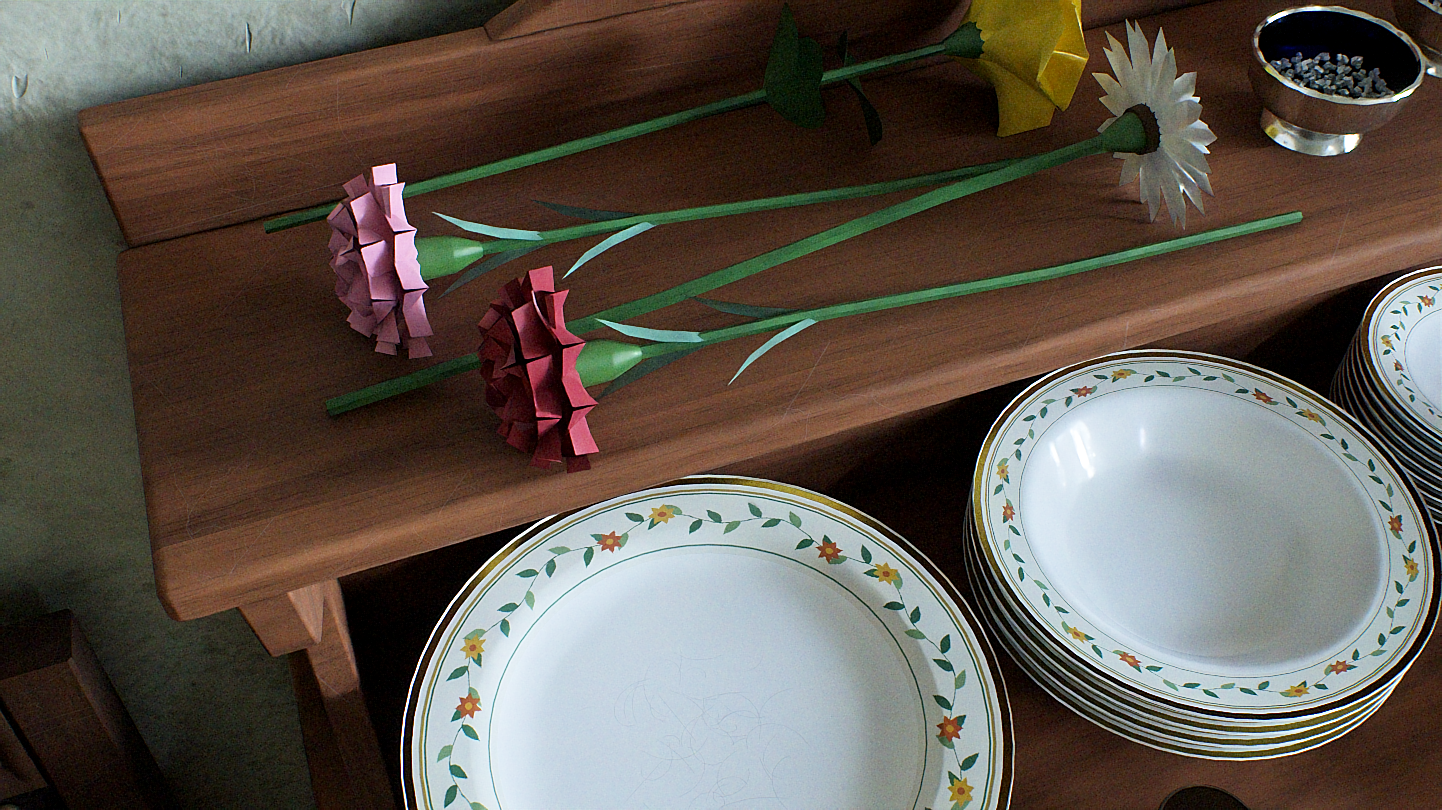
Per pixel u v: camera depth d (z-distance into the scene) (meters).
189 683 0.754
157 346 0.465
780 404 0.448
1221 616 0.685
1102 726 0.648
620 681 0.636
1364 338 0.773
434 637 0.632
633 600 0.663
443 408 0.447
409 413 0.446
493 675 0.624
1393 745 0.686
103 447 0.612
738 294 0.481
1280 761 0.681
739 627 0.654
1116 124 0.479
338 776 0.676
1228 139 0.537
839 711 0.625
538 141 0.530
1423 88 0.558
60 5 0.465
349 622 0.667
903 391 0.456
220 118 0.476
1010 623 0.672
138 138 0.471
